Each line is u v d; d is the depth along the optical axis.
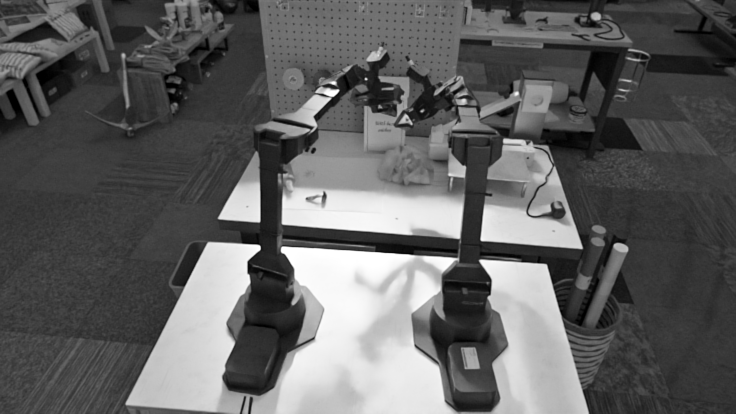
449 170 1.538
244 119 3.845
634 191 3.167
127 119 3.422
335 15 1.611
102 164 3.312
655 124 3.890
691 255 2.700
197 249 2.133
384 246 1.486
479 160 0.981
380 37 1.637
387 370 1.055
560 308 2.072
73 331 2.234
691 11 6.319
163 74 3.596
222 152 3.457
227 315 1.165
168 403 0.987
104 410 1.939
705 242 2.787
